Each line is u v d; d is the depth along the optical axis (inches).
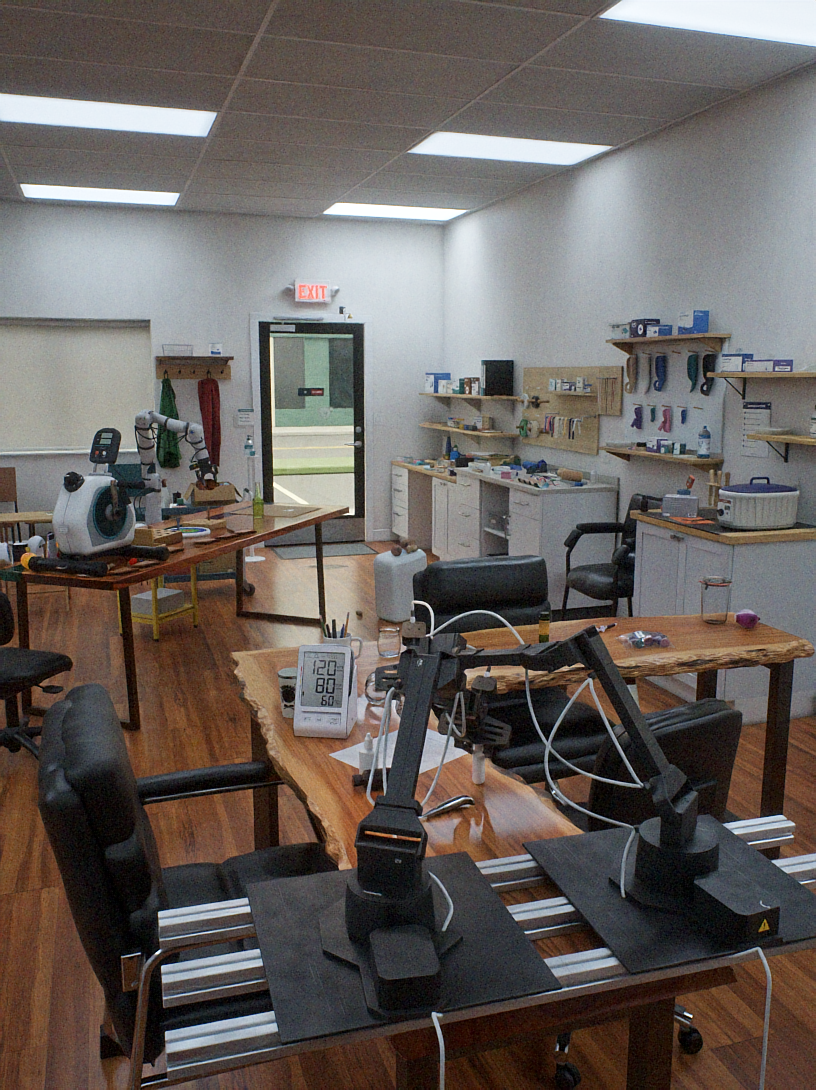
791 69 172.46
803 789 146.73
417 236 349.76
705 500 208.56
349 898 53.19
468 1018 49.81
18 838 131.00
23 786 147.52
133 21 149.28
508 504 276.96
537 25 151.25
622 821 78.35
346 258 342.84
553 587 241.70
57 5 143.22
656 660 112.99
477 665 64.83
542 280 277.99
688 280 210.07
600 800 78.88
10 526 299.30
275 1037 46.72
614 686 59.54
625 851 59.53
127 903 65.84
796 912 56.57
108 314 320.57
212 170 259.14
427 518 347.16
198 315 329.89
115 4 142.80
